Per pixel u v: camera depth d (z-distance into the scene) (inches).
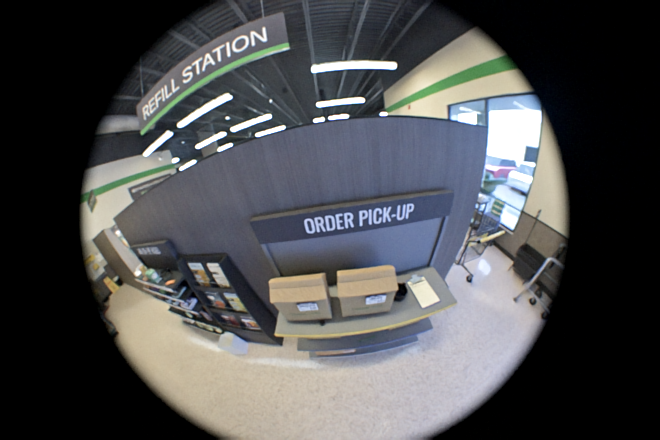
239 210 29.98
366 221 27.86
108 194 72.78
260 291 45.34
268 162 25.24
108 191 72.48
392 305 29.08
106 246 44.20
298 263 34.84
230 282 33.95
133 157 109.79
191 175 25.30
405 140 23.12
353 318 28.44
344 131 22.82
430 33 53.70
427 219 27.81
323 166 25.89
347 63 100.21
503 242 60.03
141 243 37.16
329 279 37.99
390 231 30.47
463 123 19.88
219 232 32.98
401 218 27.62
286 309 26.41
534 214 34.72
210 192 27.61
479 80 44.10
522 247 40.53
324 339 37.70
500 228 62.88
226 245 35.10
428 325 33.25
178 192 27.05
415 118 20.88
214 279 38.36
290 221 27.73
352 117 21.46
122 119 46.11
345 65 102.09
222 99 112.24
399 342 41.58
